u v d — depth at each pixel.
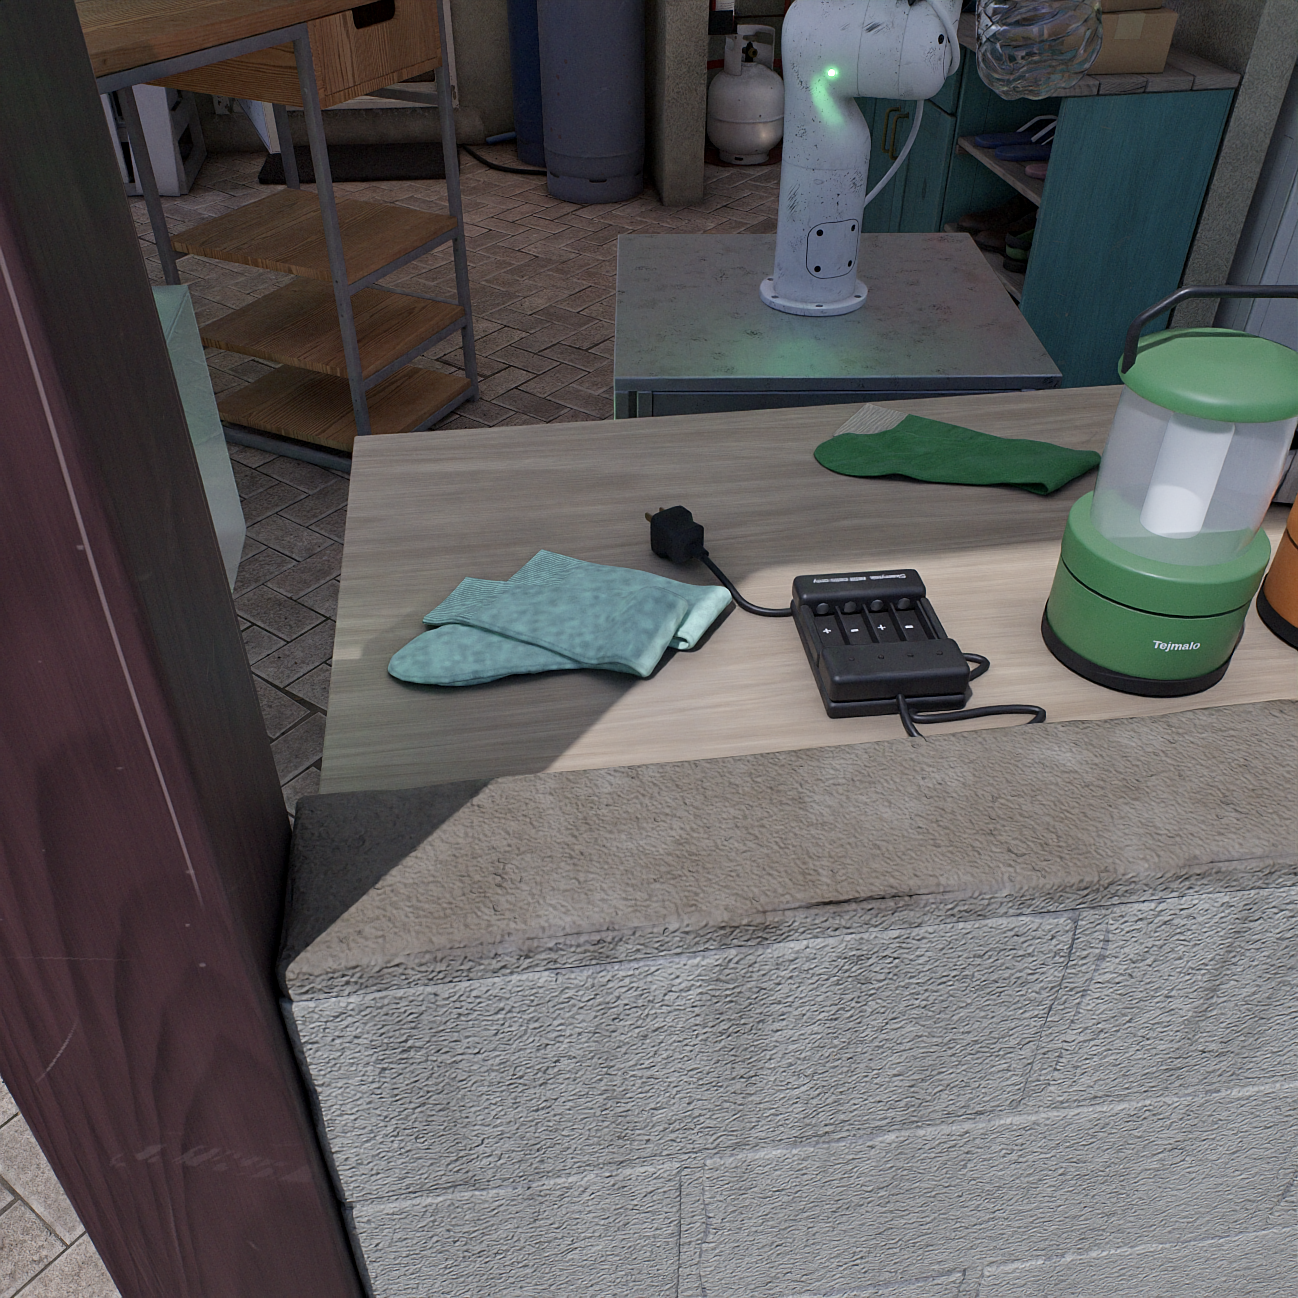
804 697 0.732
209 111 4.846
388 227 2.769
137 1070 0.544
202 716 0.464
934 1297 0.836
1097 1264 0.842
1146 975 0.637
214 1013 0.528
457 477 0.948
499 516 0.901
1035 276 2.465
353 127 4.949
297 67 2.273
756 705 0.726
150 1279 0.651
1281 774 0.637
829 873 0.582
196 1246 0.639
